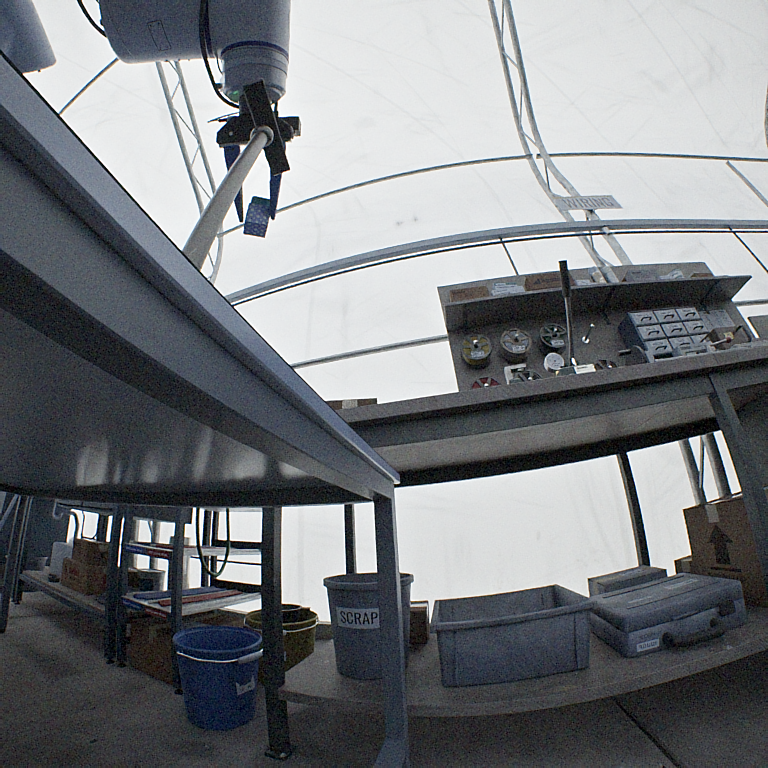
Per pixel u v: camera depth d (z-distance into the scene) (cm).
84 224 7.6
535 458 120.9
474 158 265.9
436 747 50.7
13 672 49.0
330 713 69.2
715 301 123.9
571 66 197.2
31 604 105.8
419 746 51.8
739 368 54.4
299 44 214.0
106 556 119.3
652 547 121.4
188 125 265.1
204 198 319.3
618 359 130.5
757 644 31.3
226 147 34.1
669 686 48.0
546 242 218.3
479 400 68.7
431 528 160.3
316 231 297.4
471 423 70.7
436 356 201.2
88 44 188.6
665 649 43.5
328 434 29.5
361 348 219.1
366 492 44.2
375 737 56.8
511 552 143.9
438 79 230.4
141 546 92.7
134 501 68.8
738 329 72.3
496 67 213.6
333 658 76.4
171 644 75.3
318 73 234.2
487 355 140.2
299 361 229.6
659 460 137.0
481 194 260.9
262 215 41.3
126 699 57.0
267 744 51.3
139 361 10.9
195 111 255.5
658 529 123.7
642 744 34.2
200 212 287.4
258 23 22.3
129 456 36.5
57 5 154.3
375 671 62.2
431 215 264.7
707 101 176.3
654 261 185.9
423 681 58.8
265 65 26.2
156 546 95.4
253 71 26.1
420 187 278.9
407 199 280.1
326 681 60.6
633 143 222.4
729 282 109.2
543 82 214.1
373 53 218.9
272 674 56.6
